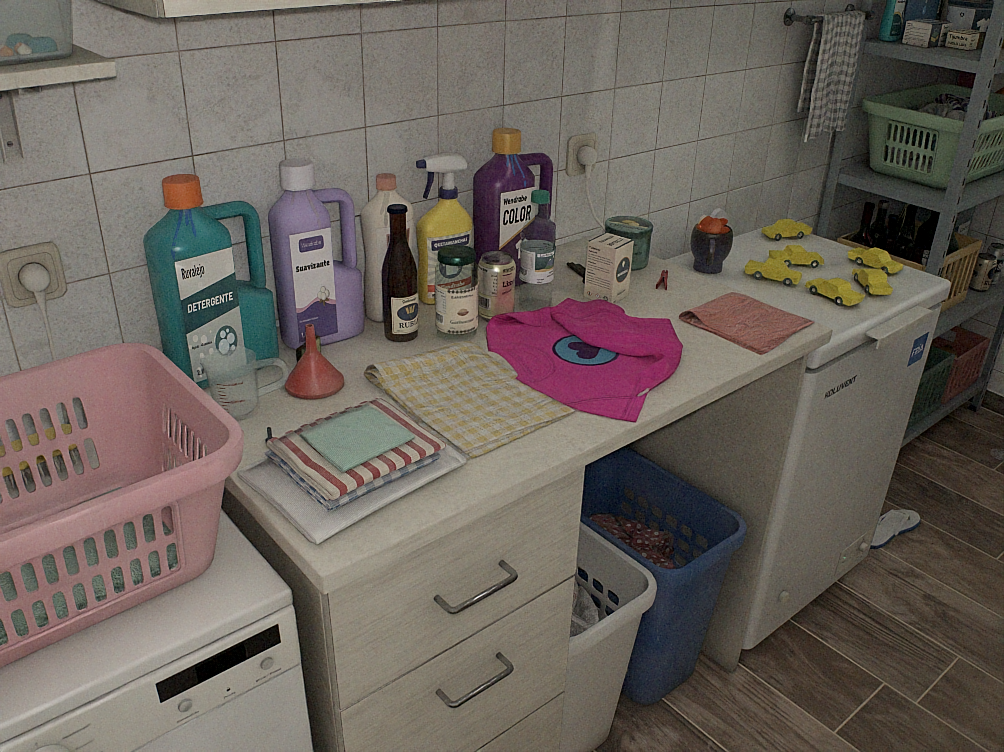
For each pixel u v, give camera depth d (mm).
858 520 2155
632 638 1668
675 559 2040
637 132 1911
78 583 975
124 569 927
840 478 1959
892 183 2381
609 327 1499
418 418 1251
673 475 1937
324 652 1072
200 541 984
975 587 2273
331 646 1049
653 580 1639
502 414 1261
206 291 1247
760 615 1973
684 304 1631
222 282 1260
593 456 1219
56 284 1227
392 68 1454
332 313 1425
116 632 948
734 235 2318
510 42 1591
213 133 1300
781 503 1811
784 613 2071
